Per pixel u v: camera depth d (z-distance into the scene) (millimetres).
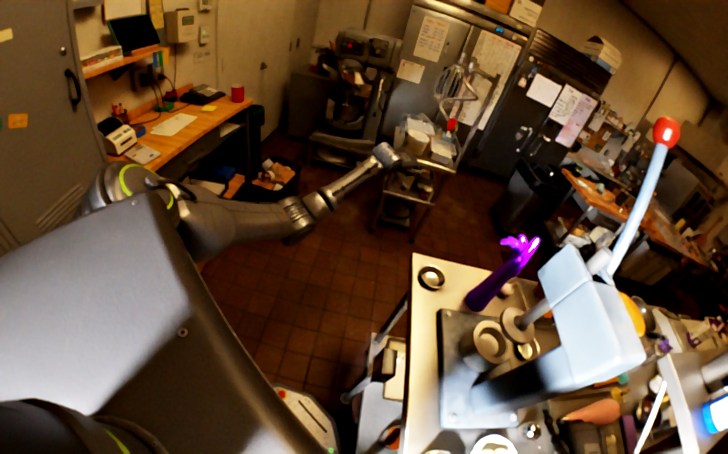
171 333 95
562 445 291
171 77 1182
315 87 2599
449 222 2550
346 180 677
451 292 764
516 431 470
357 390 945
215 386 86
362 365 1353
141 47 770
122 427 57
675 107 2691
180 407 74
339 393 1208
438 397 519
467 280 816
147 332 90
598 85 2304
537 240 534
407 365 579
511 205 2431
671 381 220
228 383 88
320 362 1311
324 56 2696
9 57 181
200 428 71
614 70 2109
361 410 983
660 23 1776
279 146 2865
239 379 92
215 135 1186
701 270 2031
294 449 77
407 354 605
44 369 54
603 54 2036
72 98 408
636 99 2899
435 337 639
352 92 3755
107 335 81
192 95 1215
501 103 2768
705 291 2813
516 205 2338
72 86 394
